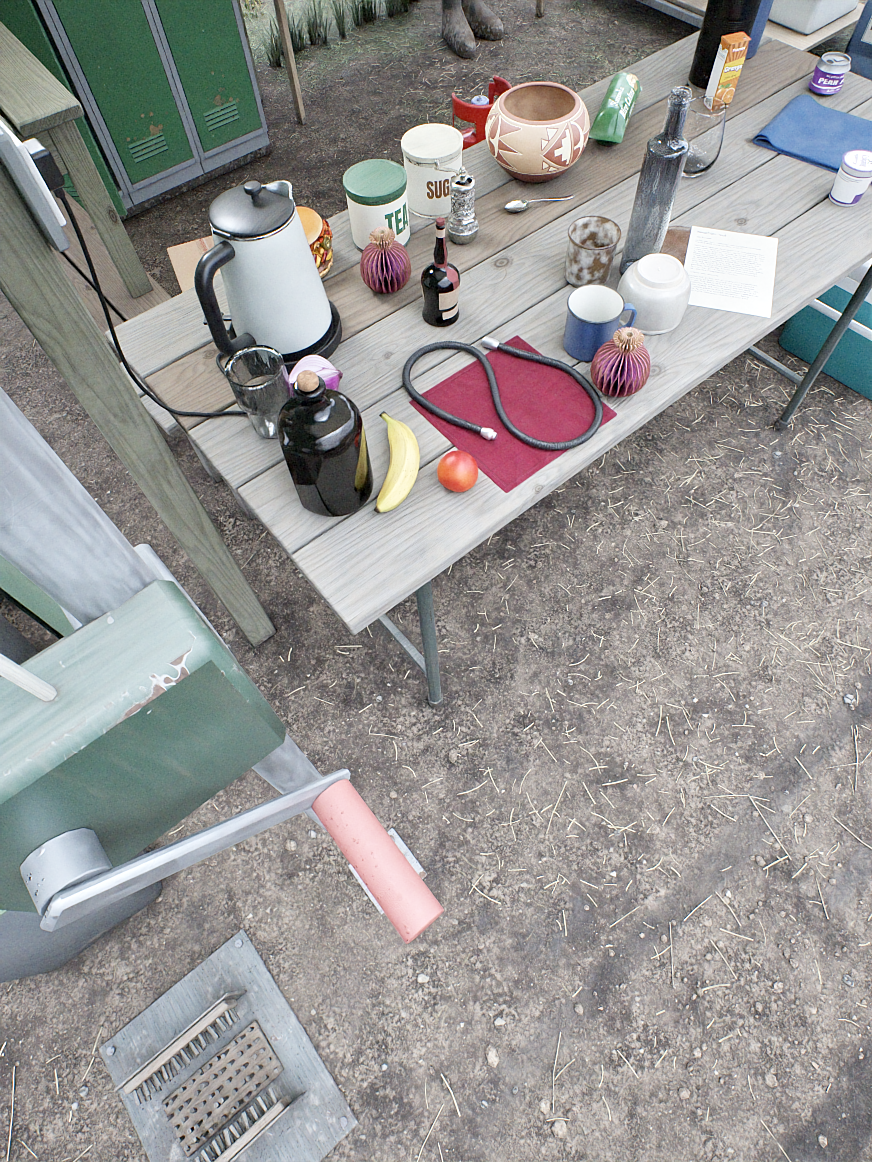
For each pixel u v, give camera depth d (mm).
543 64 2948
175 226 2478
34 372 2132
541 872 1376
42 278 763
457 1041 1242
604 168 1292
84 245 802
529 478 941
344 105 2842
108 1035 1267
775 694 1538
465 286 1141
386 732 1528
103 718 262
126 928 1355
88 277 1666
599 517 1789
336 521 920
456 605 1678
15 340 2211
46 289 774
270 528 918
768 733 1495
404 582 867
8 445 206
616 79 1327
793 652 1584
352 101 2856
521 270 1156
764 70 1443
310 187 2565
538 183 1276
